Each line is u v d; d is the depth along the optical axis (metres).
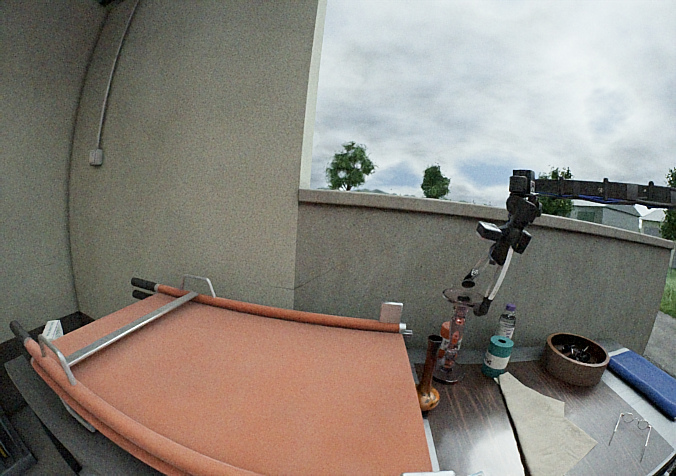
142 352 0.434
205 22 0.785
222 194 0.861
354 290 0.841
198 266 0.911
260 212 0.850
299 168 0.815
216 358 0.480
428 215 0.780
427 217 0.781
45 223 0.860
